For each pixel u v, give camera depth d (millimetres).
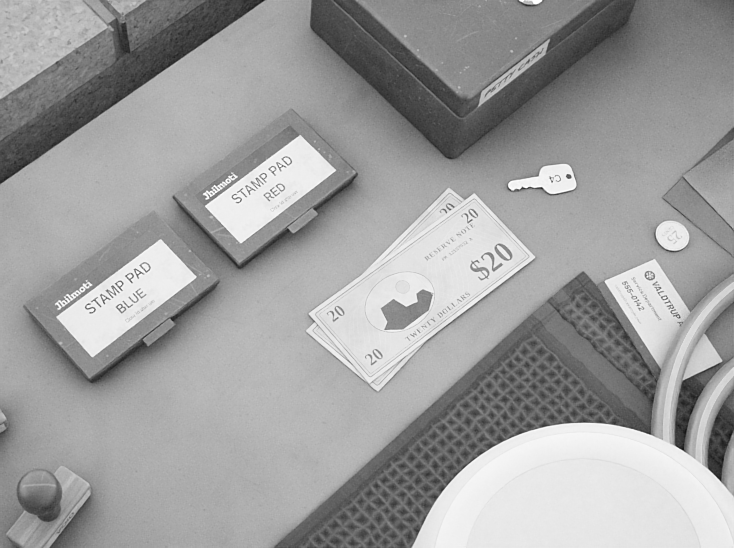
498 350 944
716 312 954
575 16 972
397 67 979
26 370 917
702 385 943
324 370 932
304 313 949
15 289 942
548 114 1033
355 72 1037
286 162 982
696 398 939
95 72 1032
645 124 1035
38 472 818
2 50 990
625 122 1034
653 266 982
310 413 918
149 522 879
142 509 882
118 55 1053
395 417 921
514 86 985
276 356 934
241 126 1010
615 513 530
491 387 932
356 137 1012
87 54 1006
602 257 984
